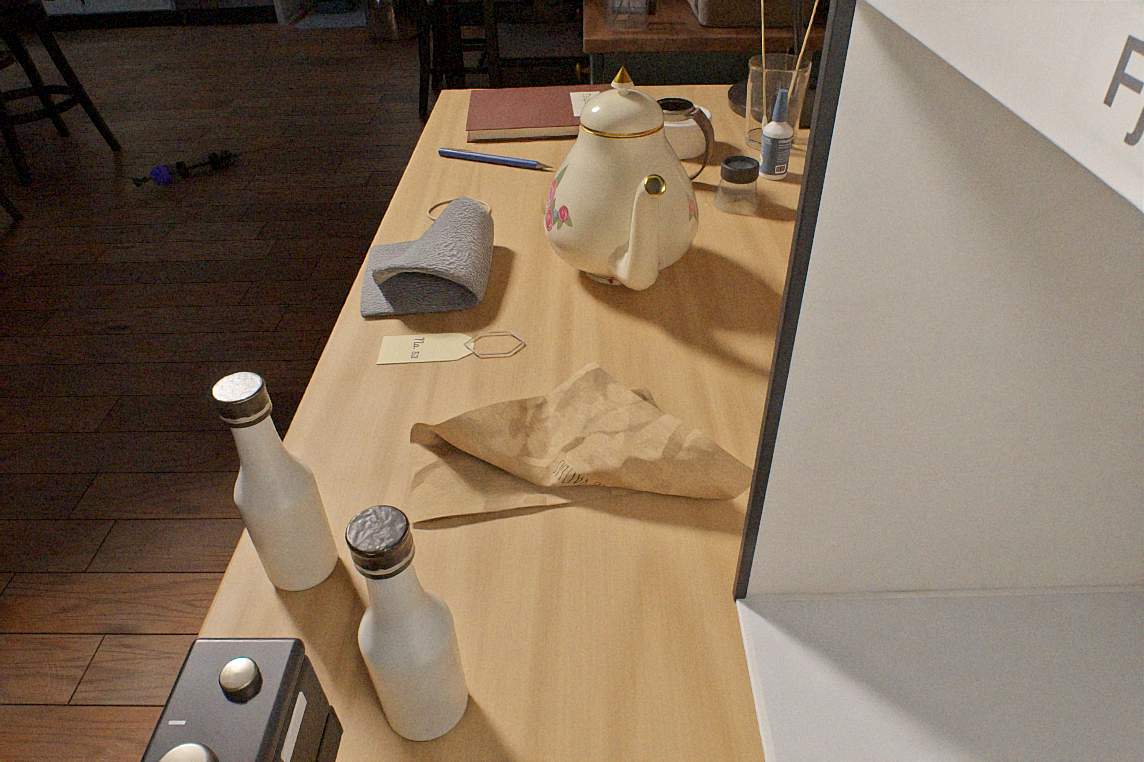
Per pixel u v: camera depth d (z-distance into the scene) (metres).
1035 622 0.371
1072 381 0.302
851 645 0.364
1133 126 0.098
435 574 0.407
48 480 1.532
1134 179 0.099
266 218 2.460
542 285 0.639
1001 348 0.292
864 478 0.336
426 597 0.298
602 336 0.579
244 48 4.137
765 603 0.384
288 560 0.378
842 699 0.342
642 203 0.519
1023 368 0.298
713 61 1.143
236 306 2.042
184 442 1.617
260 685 0.235
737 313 0.601
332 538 0.401
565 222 0.595
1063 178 0.249
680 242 0.600
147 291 2.114
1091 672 0.349
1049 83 0.117
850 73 0.228
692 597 0.393
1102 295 0.277
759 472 0.330
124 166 2.841
